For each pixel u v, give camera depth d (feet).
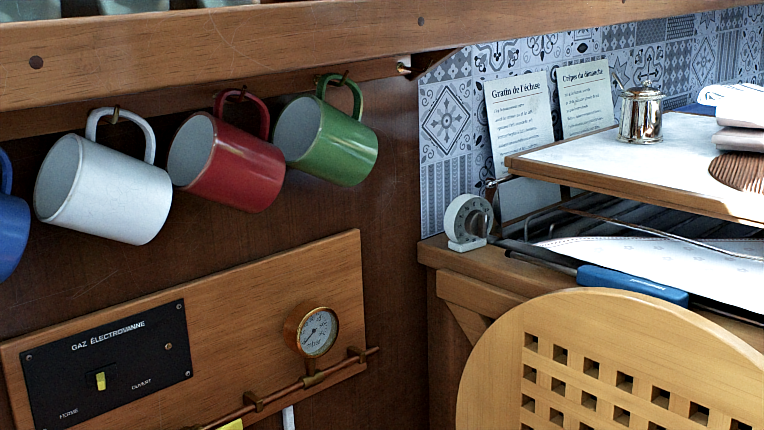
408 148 3.368
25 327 2.392
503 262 3.248
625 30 4.342
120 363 2.587
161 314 2.654
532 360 2.855
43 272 2.393
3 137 2.126
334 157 2.697
